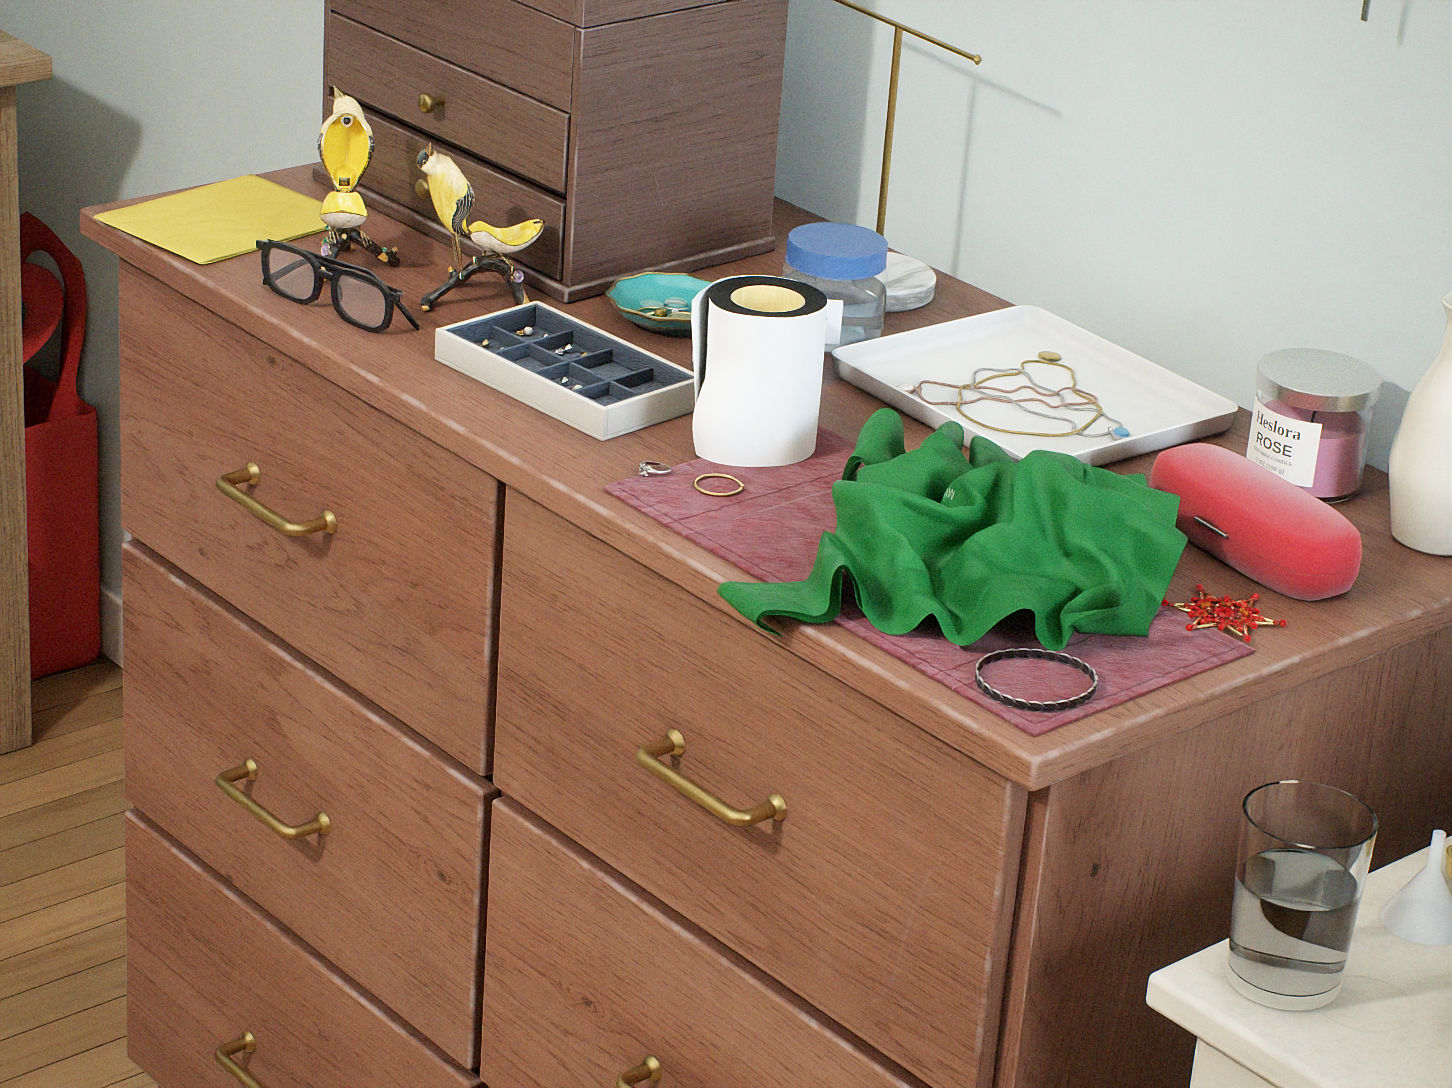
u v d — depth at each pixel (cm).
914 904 193.6
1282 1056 174.4
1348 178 217.9
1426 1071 173.8
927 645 191.4
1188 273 230.7
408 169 246.7
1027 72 238.0
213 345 239.6
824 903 200.1
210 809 256.4
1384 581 204.0
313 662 241.6
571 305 236.0
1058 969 192.1
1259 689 192.3
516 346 224.0
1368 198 217.0
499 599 220.7
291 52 310.5
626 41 231.1
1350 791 206.0
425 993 238.3
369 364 223.7
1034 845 187.1
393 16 243.8
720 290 211.9
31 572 353.5
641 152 236.1
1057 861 188.0
